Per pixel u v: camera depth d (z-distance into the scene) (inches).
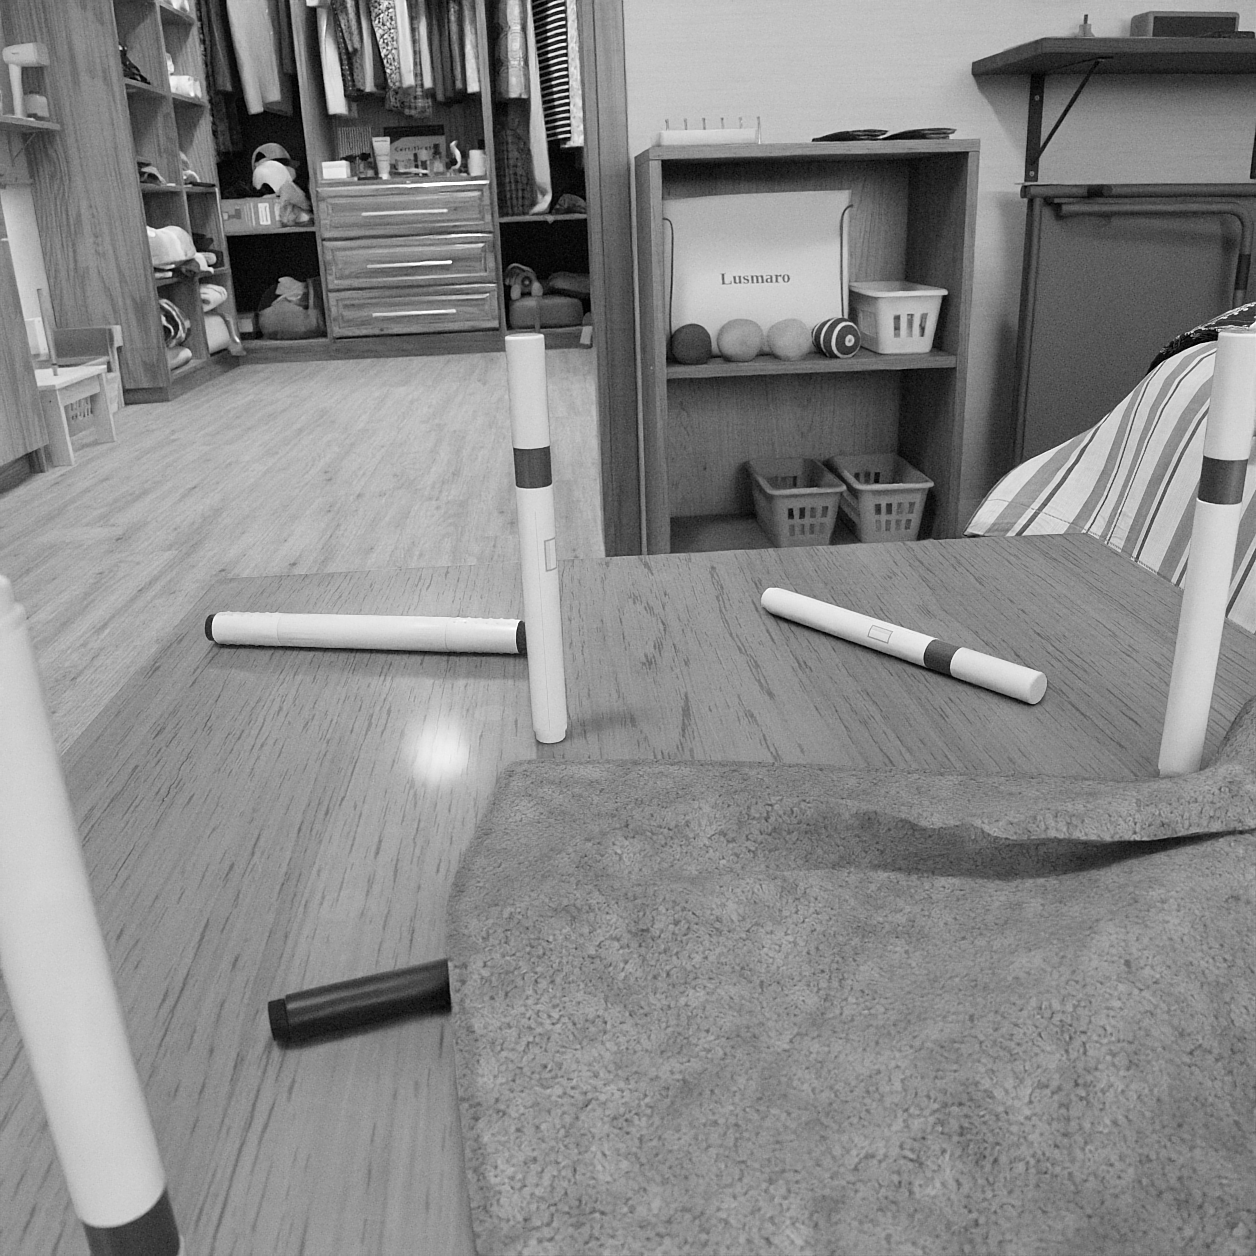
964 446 84.33
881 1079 9.01
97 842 13.52
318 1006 10.02
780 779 14.10
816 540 74.90
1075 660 17.70
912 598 20.70
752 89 74.64
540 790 14.06
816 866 12.03
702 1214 8.01
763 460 81.66
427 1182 8.57
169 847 13.37
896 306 69.61
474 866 12.15
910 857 12.15
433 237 202.95
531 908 10.93
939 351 71.95
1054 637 18.64
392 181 199.84
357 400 163.53
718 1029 9.85
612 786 14.09
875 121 75.83
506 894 11.29
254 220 201.24
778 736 15.59
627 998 10.16
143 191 170.54
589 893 11.15
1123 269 75.60
